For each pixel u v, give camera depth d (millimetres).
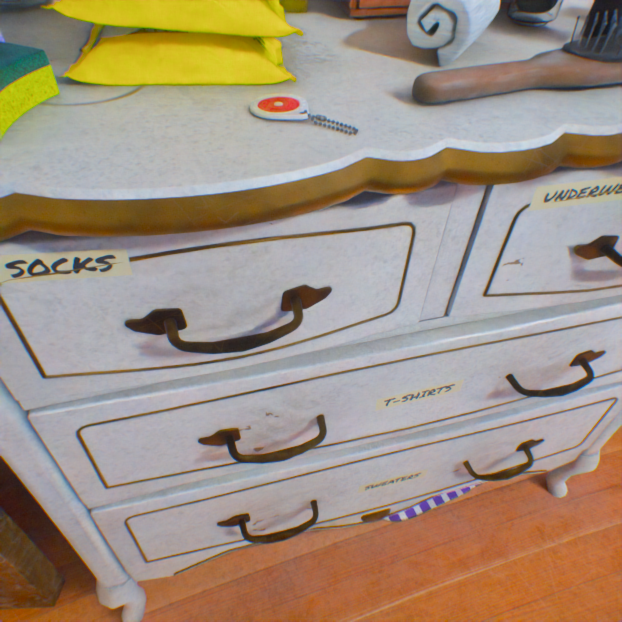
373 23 492
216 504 590
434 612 806
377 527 896
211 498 574
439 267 425
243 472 572
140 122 318
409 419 566
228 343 348
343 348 466
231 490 575
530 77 362
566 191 386
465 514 919
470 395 566
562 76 363
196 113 331
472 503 934
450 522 908
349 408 516
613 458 1014
